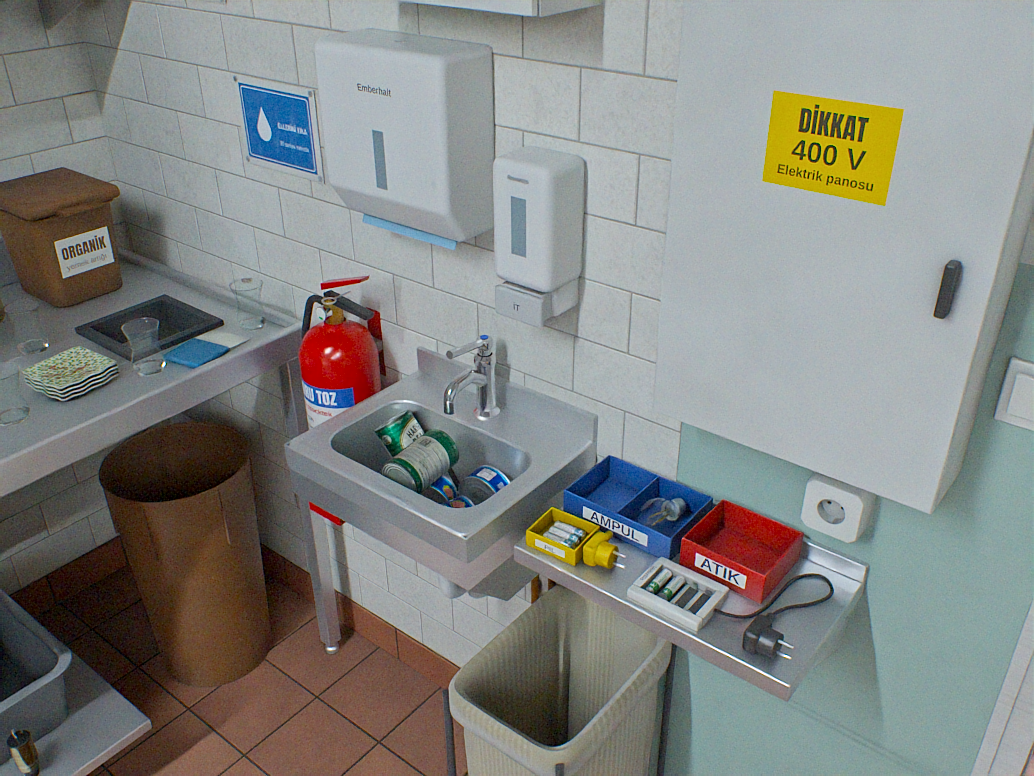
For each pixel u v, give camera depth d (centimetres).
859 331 105.8
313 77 162.7
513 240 136.0
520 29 131.6
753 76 101.7
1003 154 89.3
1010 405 108.3
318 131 167.0
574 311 146.4
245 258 198.7
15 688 194.0
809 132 100.2
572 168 131.1
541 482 144.5
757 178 106.1
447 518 136.6
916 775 140.9
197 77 183.8
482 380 156.1
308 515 206.8
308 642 231.9
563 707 182.1
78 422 153.5
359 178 147.9
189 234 209.0
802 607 127.7
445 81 130.1
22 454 146.4
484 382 156.8
